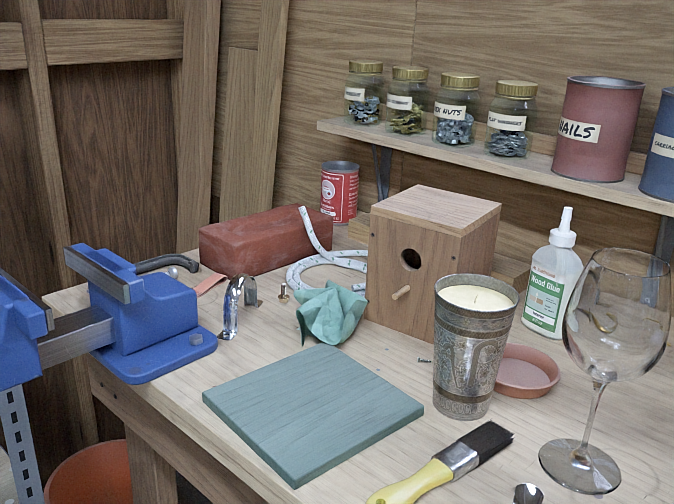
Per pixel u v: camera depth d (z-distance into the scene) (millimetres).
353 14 1186
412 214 781
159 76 1575
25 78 1284
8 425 952
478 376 644
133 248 1672
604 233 963
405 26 1113
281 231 1000
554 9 925
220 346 792
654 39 844
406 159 1190
